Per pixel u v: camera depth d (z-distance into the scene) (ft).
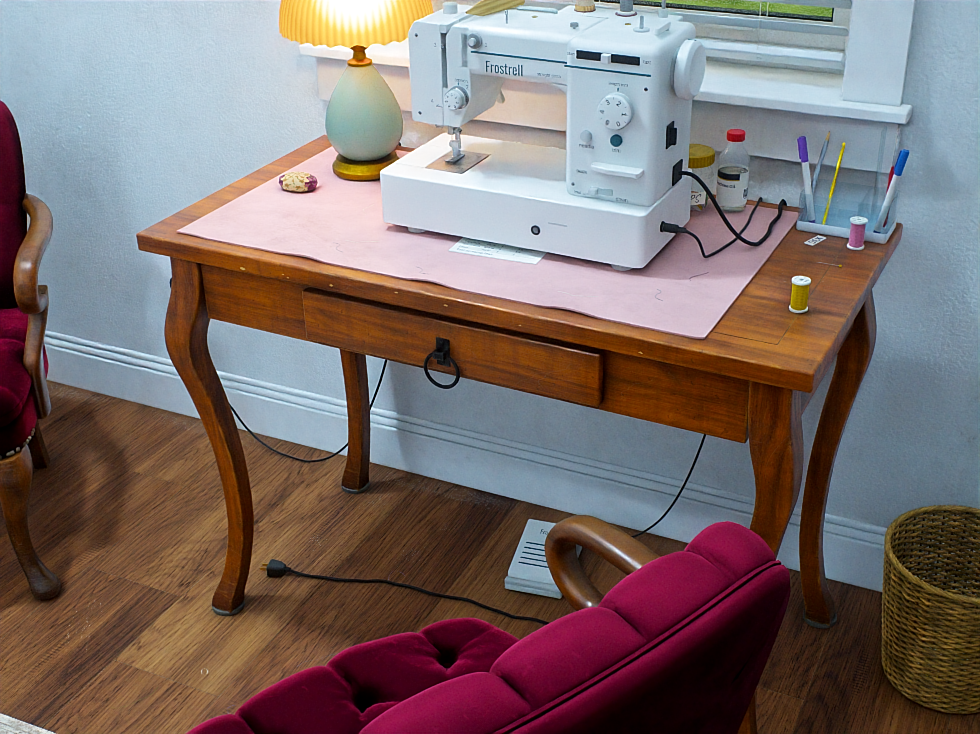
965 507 7.103
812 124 6.696
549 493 8.598
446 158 6.531
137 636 7.580
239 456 7.316
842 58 6.621
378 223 6.595
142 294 9.515
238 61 8.189
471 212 6.221
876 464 7.483
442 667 5.207
